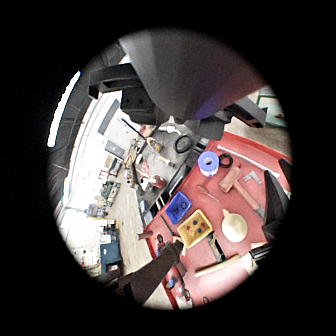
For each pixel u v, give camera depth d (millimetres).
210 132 57
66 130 1877
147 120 55
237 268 129
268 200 53
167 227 375
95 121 3501
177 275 192
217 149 373
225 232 193
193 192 380
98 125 3747
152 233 425
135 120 55
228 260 154
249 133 912
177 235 334
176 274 195
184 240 261
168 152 635
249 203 184
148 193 605
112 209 4039
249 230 162
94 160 4532
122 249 1923
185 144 540
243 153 271
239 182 250
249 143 251
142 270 86
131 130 942
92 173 4781
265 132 711
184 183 432
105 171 5532
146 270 91
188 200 344
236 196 241
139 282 65
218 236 225
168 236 360
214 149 385
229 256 166
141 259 1319
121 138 5226
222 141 366
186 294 143
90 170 4575
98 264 1082
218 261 166
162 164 626
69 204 3221
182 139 583
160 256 148
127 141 5641
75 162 3518
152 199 548
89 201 4995
